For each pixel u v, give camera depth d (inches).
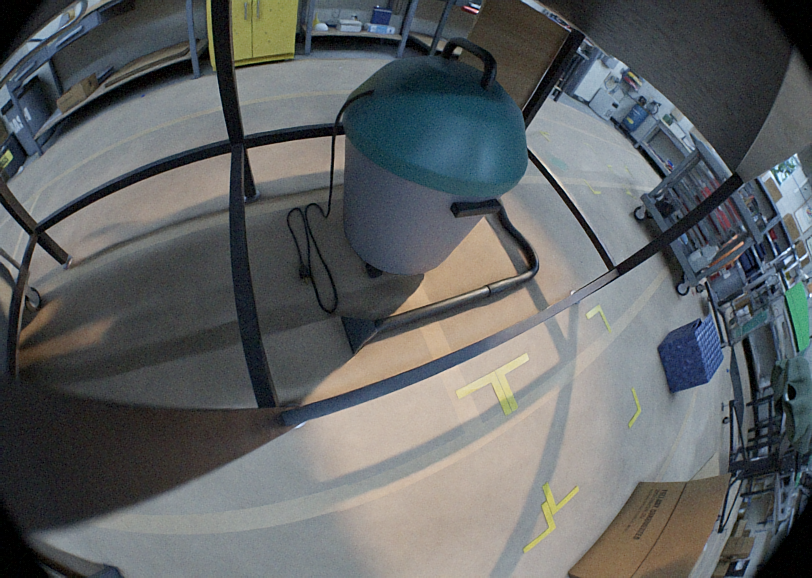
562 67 23.68
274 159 33.21
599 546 16.24
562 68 23.86
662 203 52.10
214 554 10.92
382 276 28.81
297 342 23.43
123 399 14.94
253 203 29.02
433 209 16.87
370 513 17.58
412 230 19.20
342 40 69.62
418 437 22.02
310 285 26.31
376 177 15.95
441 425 23.01
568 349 30.59
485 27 18.65
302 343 23.52
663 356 35.00
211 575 9.21
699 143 30.80
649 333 37.61
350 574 13.72
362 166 16.22
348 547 15.34
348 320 24.37
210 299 22.72
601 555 14.40
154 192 25.88
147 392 16.47
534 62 24.08
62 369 11.94
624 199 62.64
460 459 21.72
